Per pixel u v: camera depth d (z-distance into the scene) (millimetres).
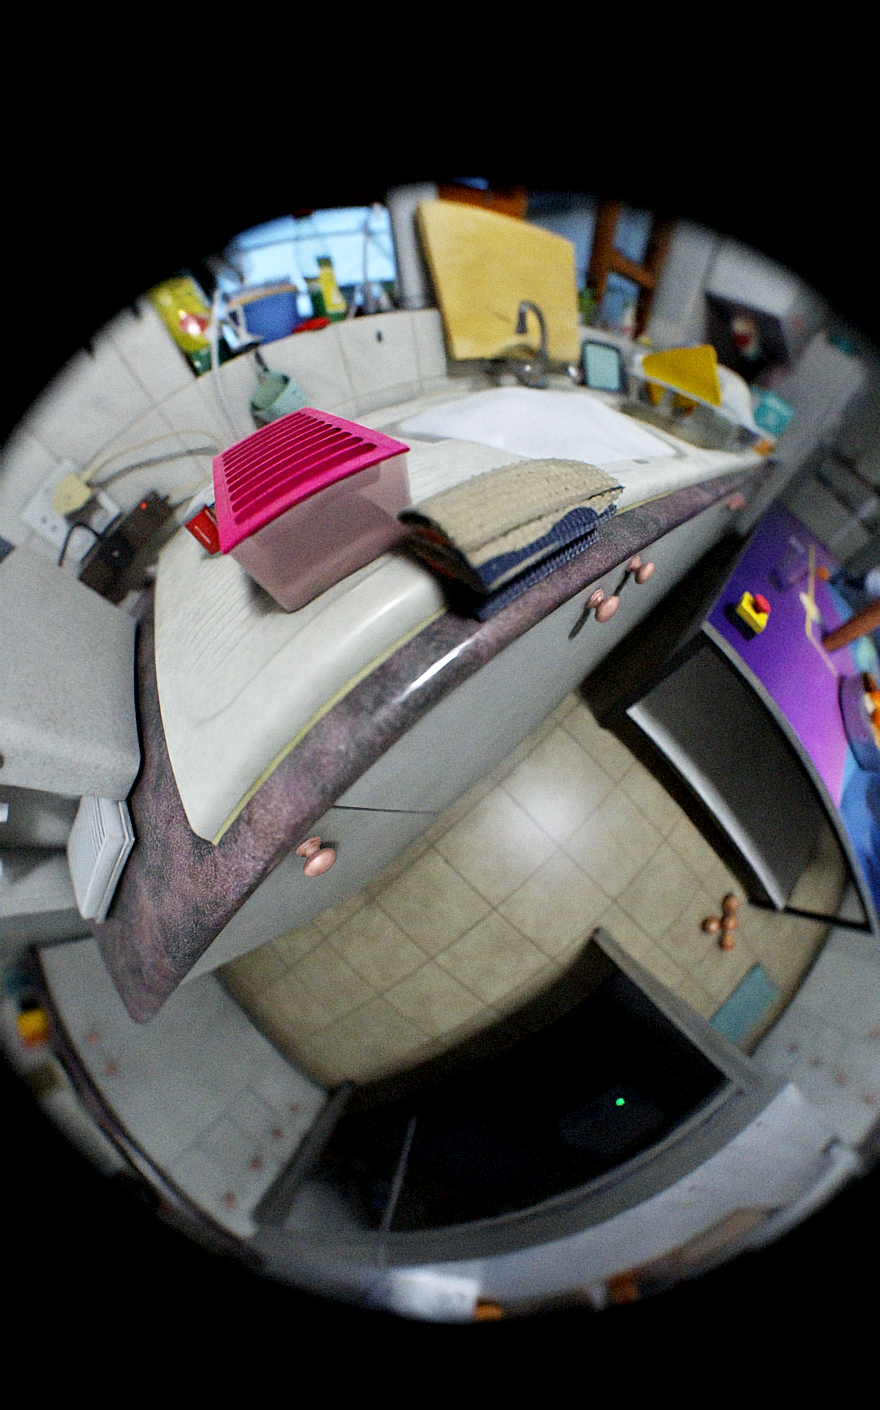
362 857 502
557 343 215
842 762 338
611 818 1011
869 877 265
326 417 108
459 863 984
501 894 958
